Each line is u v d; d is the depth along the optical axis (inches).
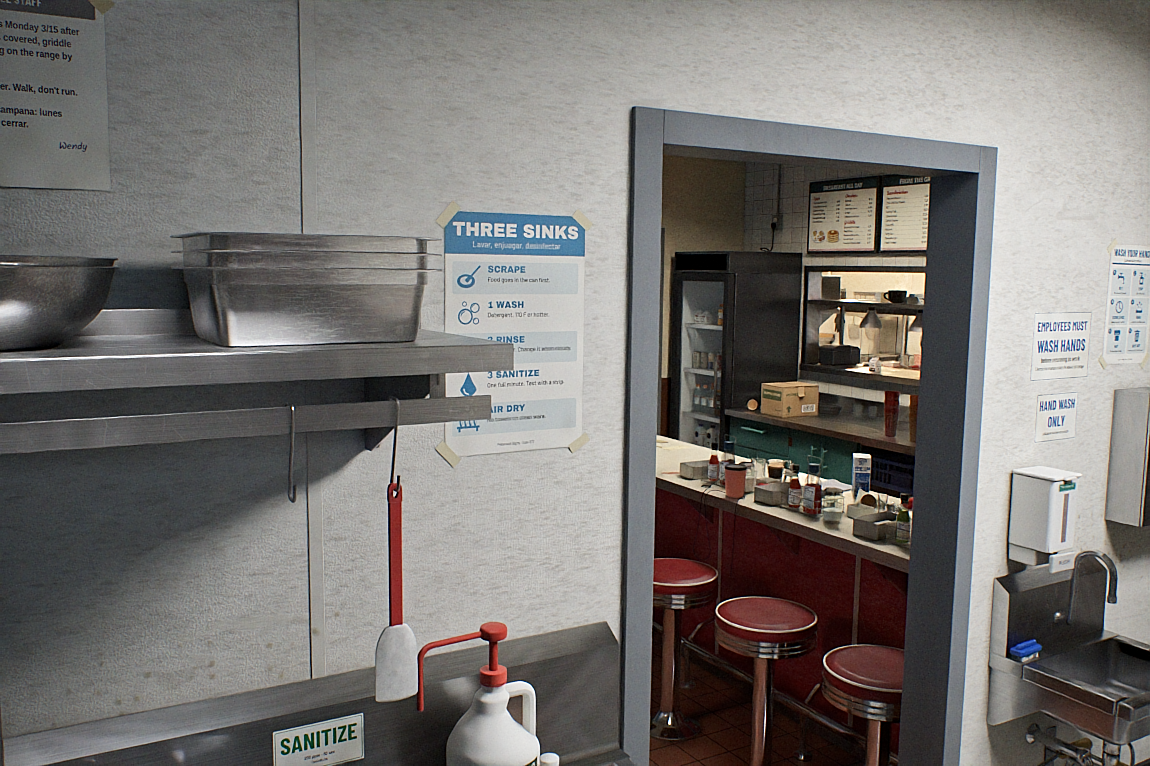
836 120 82.74
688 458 193.12
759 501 156.94
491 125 67.10
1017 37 93.13
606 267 72.93
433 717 67.47
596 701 74.22
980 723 101.67
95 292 47.20
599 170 71.74
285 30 59.66
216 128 58.29
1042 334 99.71
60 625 56.91
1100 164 101.72
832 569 148.80
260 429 48.79
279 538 62.84
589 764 72.85
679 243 284.91
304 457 63.09
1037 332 99.26
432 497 67.88
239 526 61.49
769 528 152.24
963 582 96.96
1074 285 101.67
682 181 283.10
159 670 59.97
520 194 68.76
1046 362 100.53
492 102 66.96
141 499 58.42
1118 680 104.81
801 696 156.07
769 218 286.11
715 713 161.59
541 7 68.02
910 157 86.90
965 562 96.78
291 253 49.17
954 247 94.47
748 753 148.23
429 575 68.39
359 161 62.81
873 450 226.97
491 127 67.12
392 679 53.75
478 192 67.16
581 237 71.54
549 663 71.77
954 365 95.14
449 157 65.83
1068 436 103.80
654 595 147.91
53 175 54.22
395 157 63.97
